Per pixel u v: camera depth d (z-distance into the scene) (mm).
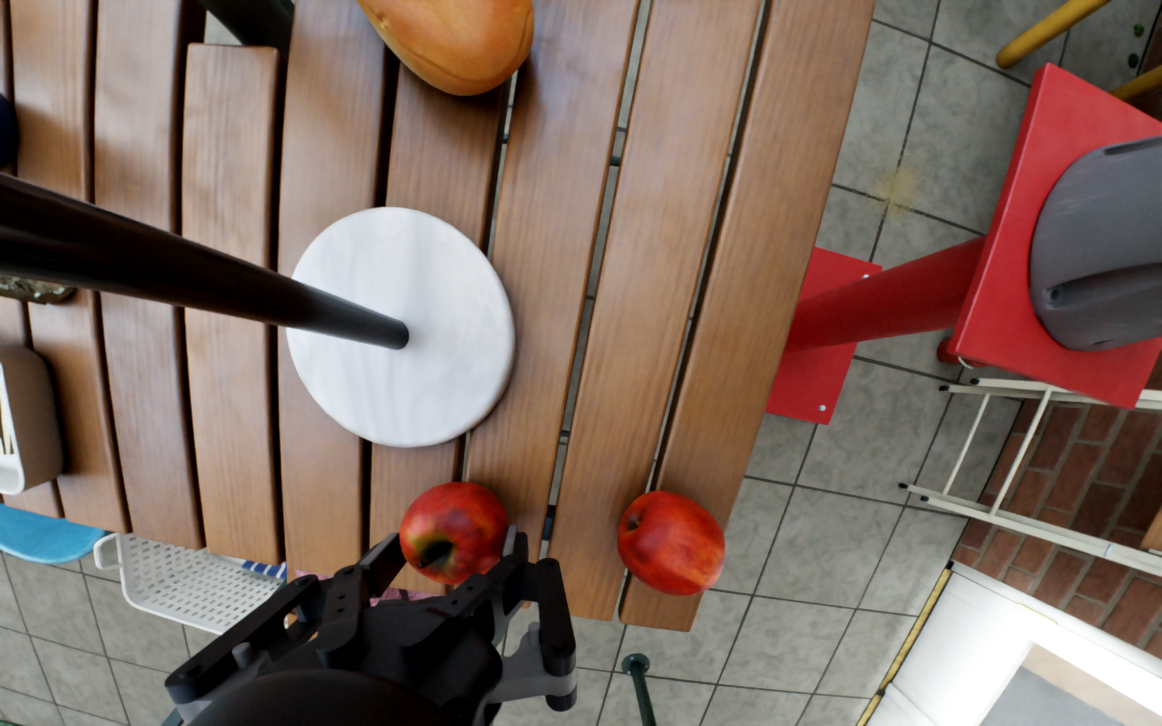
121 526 226
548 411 207
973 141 754
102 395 202
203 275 74
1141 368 326
